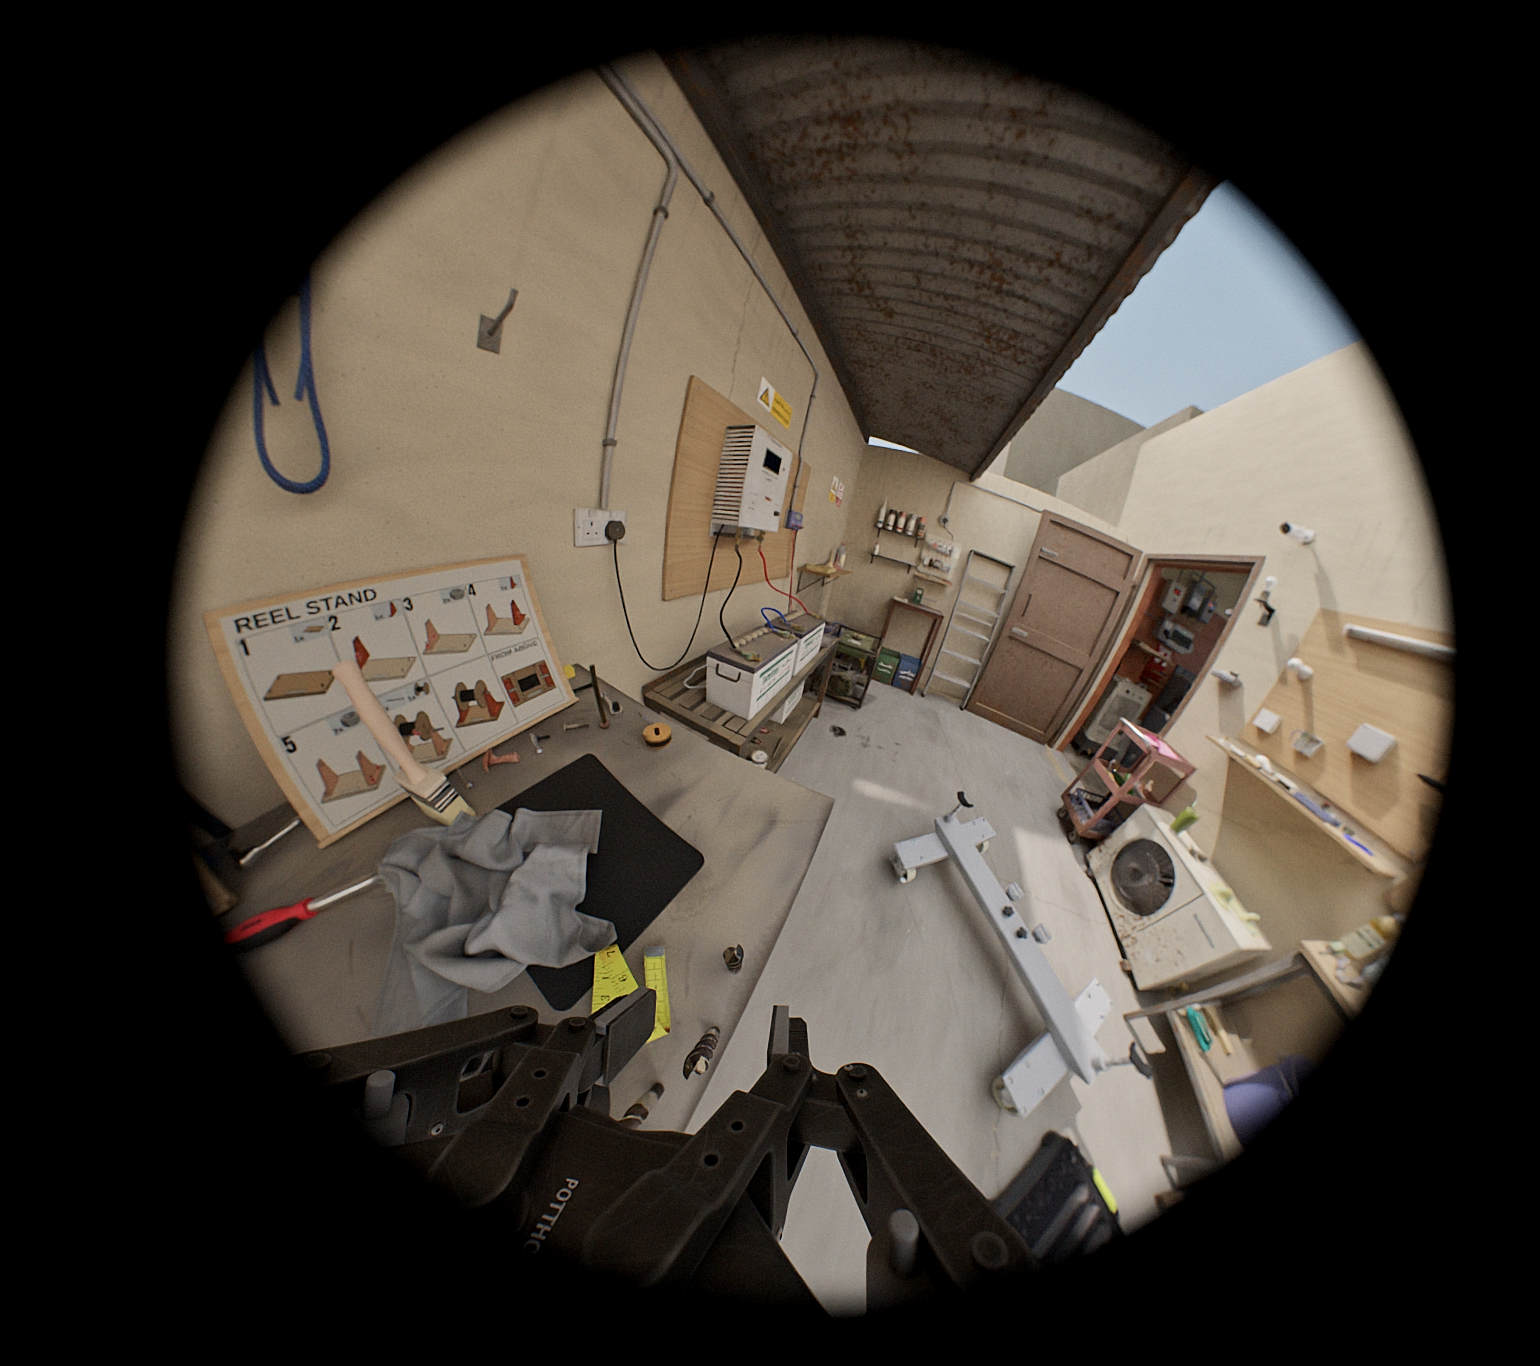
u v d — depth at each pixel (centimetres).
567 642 52.3
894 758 173.0
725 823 32.5
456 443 17.0
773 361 69.5
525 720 33.5
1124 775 105.3
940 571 234.3
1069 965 55.7
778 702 96.3
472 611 26.4
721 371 55.1
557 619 47.9
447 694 22.3
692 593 90.1
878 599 268.8
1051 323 34.9
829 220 26.6
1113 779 108.3
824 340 82.8
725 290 37.5
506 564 31.4
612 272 18.1
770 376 73.0
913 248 30.1
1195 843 56.0
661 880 23.1
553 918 15.0
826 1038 43.1
